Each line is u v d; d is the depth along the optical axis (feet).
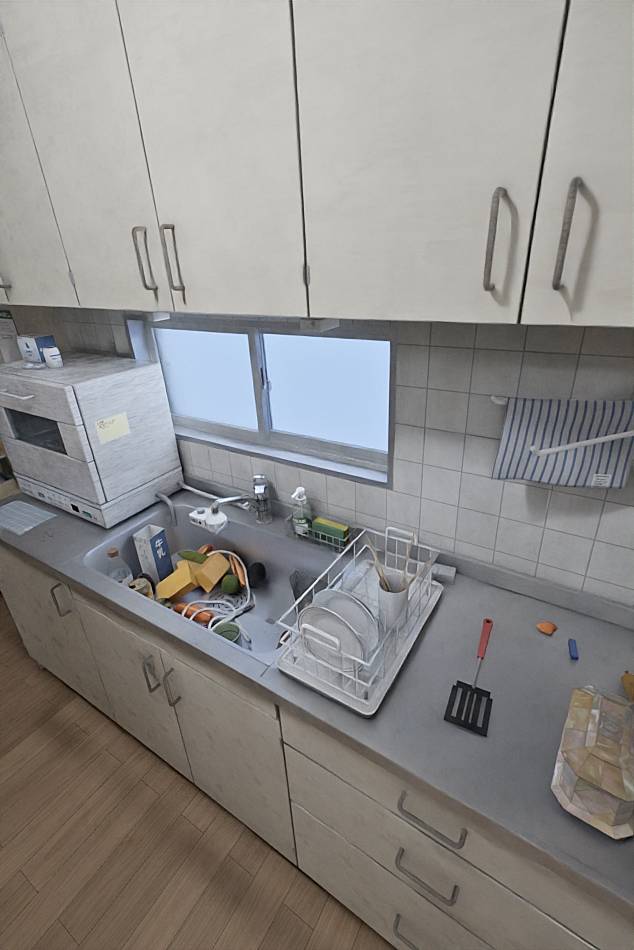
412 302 2.431
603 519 3.437
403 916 3.595
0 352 7.664
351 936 4.196
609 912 2.368
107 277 3.697
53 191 3.642
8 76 3.414
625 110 1.735
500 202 2.049
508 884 2.729
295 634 3.720
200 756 4.679
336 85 2.231
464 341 3.475
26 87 3.359
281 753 3.681
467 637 3.610
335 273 2.607
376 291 2.516
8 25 3.222
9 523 5.530
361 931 4.221
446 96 2.011
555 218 1.966
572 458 3.082
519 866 2.612
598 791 2.346
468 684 3.212
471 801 2.560
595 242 1.925
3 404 5.436
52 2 2.949
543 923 2.690
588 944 2.554
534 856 2.407
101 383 4.845
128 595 4.255
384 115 2.167
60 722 6.226
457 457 3.880
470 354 3.488
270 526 5.202
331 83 2.240
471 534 4.101
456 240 2.203
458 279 2.264
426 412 3.873
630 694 3.058
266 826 4.427
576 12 1.711
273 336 4.913
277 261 2.783
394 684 3.256
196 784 5.063
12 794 5.443
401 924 3.663
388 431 4.150
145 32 2.677
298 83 2.323
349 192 2.390
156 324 5.641
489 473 3.780
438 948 3.481
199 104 2.664
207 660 3.608
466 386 3.600
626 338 2.931
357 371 4.516
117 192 3.277
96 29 2.849
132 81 2.853
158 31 2.631
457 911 3.145
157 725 5.024
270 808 4.215
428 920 3.406
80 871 4.737
